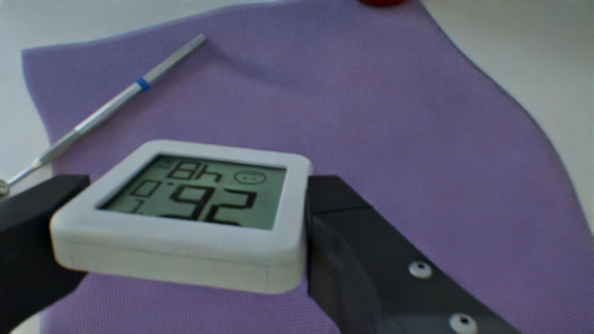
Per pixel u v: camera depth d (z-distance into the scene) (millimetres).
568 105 226
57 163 231
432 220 197
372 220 93
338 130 228
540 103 229
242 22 279
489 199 200
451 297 70
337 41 264
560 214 193
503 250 187
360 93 241
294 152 223
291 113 237
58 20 300
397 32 264
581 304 172
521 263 183
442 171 210
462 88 236
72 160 231
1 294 92
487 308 68
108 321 184
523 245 187
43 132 245
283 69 255
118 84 260
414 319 66
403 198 204
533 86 235
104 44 280
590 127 218
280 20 278
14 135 246
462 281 181
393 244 84
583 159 209
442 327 64
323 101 240
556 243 186
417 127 225
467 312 67
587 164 207
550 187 200
